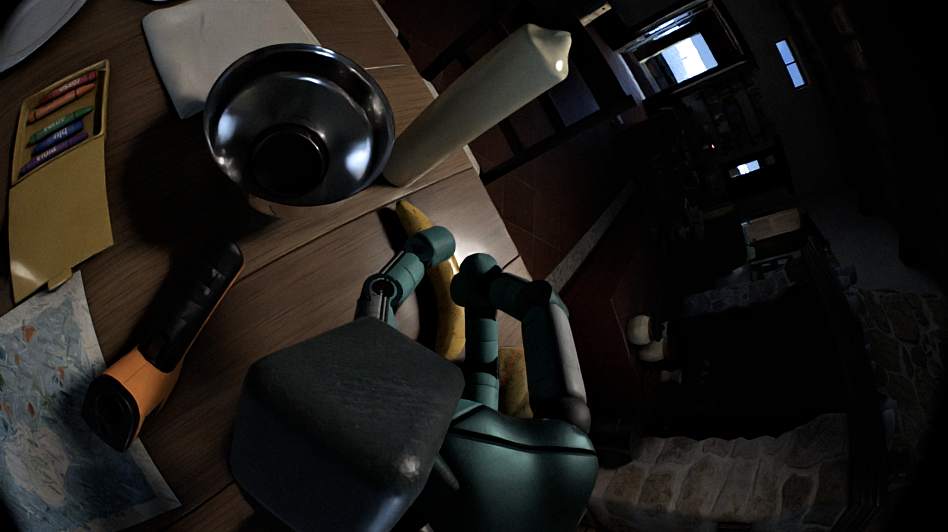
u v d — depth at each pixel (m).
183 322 0.155
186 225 0.197
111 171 0.151
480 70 0.194
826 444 0.471
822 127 2.523
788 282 1.393
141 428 0.107
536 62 0.167
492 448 0.067
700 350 1.744
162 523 0.117
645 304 1.670
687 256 2.823
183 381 0.173
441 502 0.059
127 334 0.149
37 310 0.086
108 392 0.087
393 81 0.358
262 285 0.232
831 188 2.780
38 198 0.085
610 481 1.281
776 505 0.518
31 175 0.077
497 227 0.413
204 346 0.191
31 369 0.070
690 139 4.510
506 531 0.057
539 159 1.911
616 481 1.253
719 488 0.829
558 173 2.020
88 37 0.106
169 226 0.187
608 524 1.285
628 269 1.582
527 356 0.111
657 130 3.200
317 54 0.204
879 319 0.618
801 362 1.357
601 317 1.461
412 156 0.281
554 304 0.119
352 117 0.254
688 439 1.192
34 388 0.068
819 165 2.875
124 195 0.160
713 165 4.696
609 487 1.243
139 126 0.169
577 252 1.952
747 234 3.921
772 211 3.863
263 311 0.228
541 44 0.162
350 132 0.257
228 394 0.195
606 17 4.332
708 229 2.914
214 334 0.199
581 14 2.646
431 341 0.320
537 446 0.073
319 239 0.271
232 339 0.207
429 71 0.815
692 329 1.390
